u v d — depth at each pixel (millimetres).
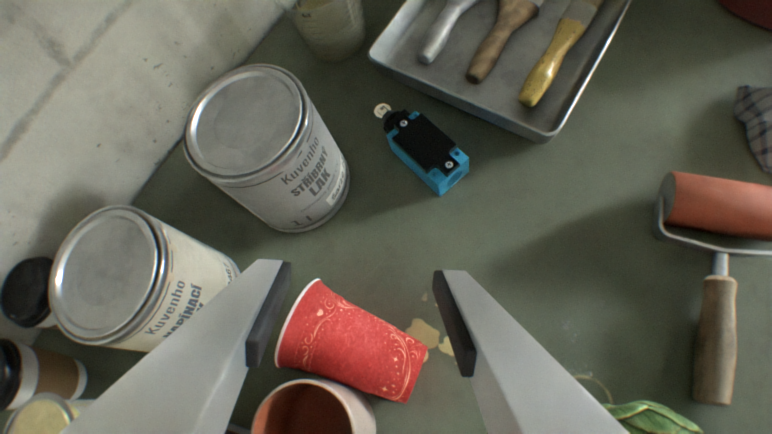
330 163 403
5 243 399
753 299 353
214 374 54
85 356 446
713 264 353
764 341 340
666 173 408
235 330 65
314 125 361
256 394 401
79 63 388
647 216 397
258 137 349
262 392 401
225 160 346
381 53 497
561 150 436
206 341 62
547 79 438
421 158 418
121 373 432
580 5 467
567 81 459
